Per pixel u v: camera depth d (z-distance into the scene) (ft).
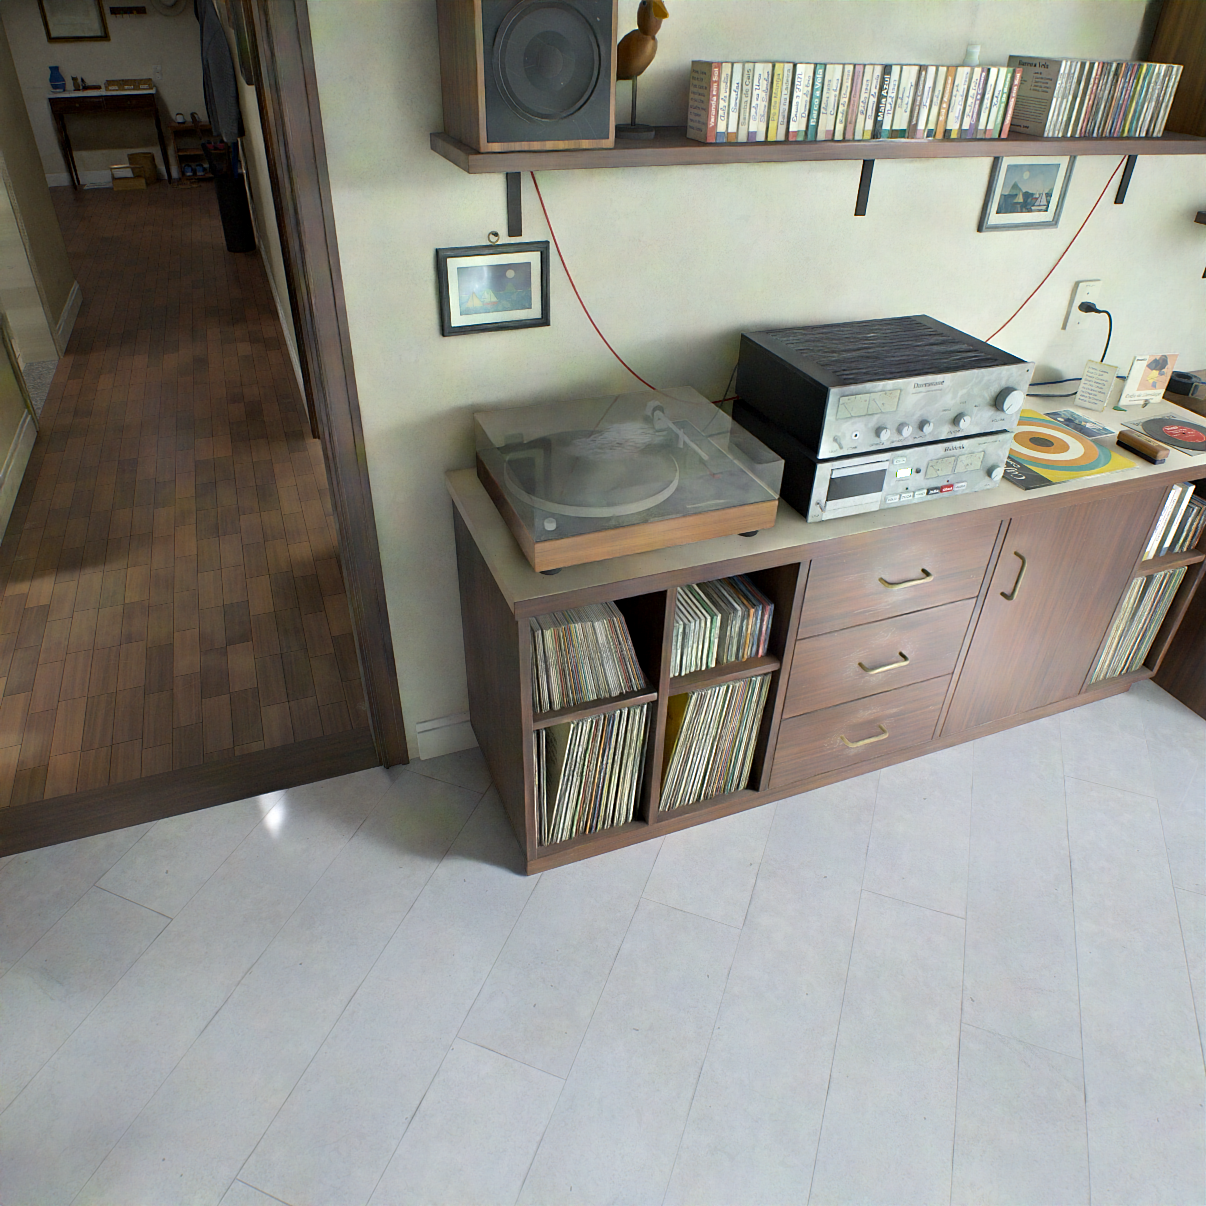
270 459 11.099
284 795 6.512
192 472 10.772
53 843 6.081
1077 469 5.757
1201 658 7.311
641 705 5.392
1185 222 6.779
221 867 5.962
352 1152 4.496
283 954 5.434
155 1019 5.054
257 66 9.160
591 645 4.965
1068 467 5.778
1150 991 5.313
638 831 5.925
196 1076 4.791
